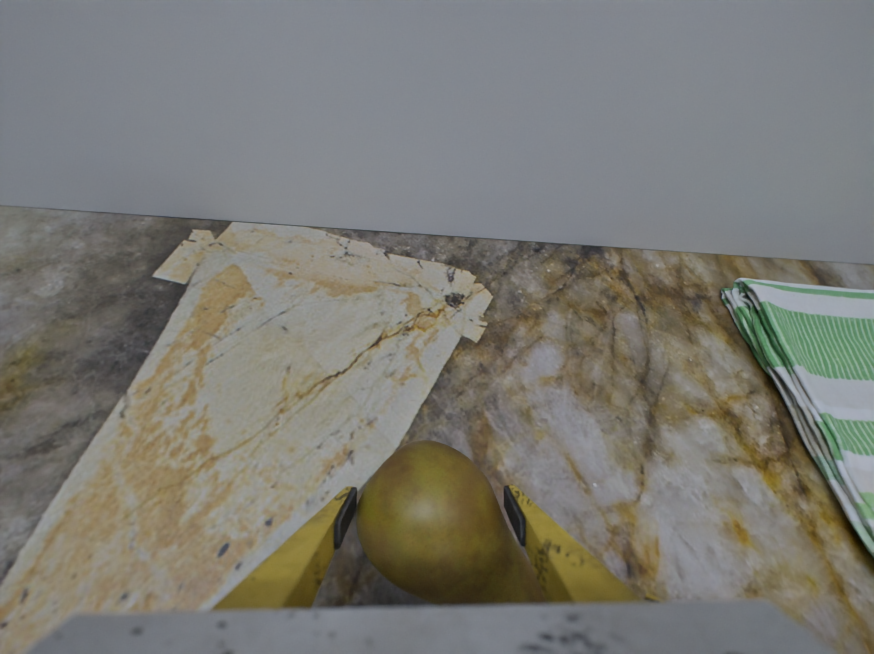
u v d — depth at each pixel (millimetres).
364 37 188
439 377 239
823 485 240
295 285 260
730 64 211
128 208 266
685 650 58
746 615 66
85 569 162
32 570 159
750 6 188
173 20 177
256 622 64
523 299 286
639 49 201
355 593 172
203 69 195
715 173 275
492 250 310
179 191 257
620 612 66
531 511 141
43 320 218
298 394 218
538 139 242
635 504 214
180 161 238
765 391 274
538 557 120
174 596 161
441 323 262
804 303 305
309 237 286
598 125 237
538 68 206
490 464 214
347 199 272
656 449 235
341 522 137
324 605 168
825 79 222
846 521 229
